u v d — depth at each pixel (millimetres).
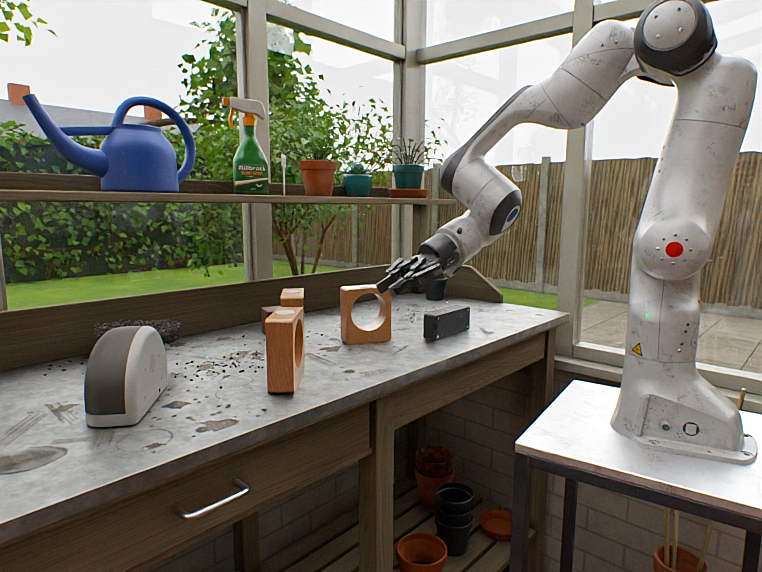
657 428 862
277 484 804
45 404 800
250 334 1239
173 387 878
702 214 780
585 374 1506
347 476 1787
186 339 1189
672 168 819
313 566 1429
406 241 1923
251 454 761
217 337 1209
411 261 1034
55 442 674
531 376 1545
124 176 973
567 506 1208
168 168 1026
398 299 1710
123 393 713
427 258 1030
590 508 1571
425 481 1682
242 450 708
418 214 1784
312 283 1496
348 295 1131
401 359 1045
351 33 1621
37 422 735
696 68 777
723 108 776
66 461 624
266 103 1414
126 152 970
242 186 1217
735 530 1318
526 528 891
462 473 1885
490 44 1653
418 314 1477
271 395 844
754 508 691
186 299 1213
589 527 1580
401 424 1034
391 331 1277
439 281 1672
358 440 934
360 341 1157
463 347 1137
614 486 791
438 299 1692
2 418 748
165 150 1018
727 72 773
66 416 756
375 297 1704
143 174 988
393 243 1950
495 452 1779
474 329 1302
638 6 1358
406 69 1824
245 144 1213
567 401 1056
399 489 1818
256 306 1361
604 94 891
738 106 775
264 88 1404
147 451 651
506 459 1752
